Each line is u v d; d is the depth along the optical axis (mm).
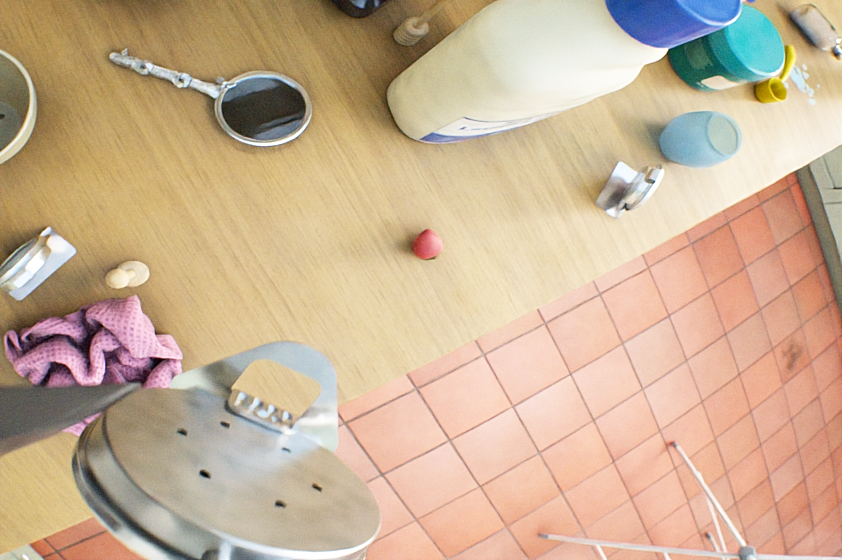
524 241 495
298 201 428
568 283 513
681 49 526
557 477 1607
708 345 1791
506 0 290
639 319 1676
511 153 487
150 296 395
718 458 1851
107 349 360
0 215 354
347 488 145
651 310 1690
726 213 1792
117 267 386
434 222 466
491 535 1546
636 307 1669
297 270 431
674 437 1762
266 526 108
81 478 106
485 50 299
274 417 167
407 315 462
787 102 619
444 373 1468
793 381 1977
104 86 374
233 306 416
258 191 418
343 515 129
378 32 442
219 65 401
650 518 1757
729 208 1797
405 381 1430
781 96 590
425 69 366
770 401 1933
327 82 430
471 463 1507
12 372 362
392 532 1441
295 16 418
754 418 1905
